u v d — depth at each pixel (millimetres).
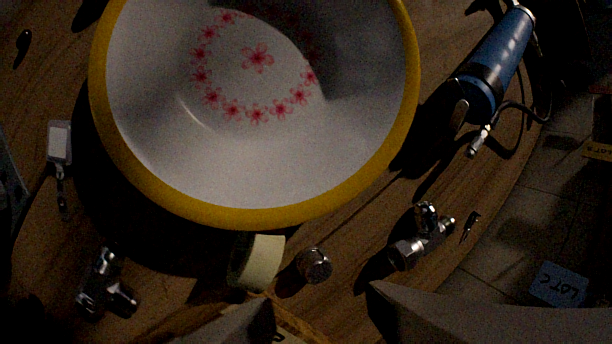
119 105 100
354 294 230
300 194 144
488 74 176
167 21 117
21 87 81
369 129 159
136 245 151
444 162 240
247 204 133
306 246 200
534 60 319
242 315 60
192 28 134
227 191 133
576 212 193
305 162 158
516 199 308
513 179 319
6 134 79
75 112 116
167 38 124
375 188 213
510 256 245
